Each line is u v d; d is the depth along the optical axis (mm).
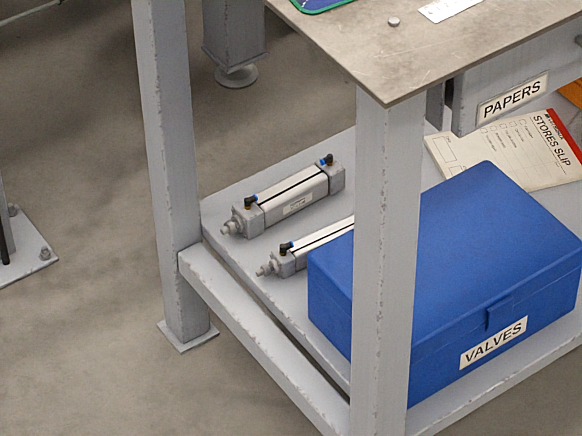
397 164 1446
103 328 2229
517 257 1848
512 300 1812
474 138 2173
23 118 2571
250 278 1994
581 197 2096
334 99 2598
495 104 1483
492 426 2093
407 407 1825
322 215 2074
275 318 2241
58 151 2510
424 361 1784
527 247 1860
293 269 1986
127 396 2137
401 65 1315
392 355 1651
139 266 2319
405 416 1752
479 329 1819
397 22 1353
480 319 1806
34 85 2635
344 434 1838
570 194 2100
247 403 2127
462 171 1961
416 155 1456
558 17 1365
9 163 2490
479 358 1863
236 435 2087
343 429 1843
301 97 2603
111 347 2203
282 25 2749
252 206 2031
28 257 2323
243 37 2542
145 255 2336
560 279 1870
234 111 2578
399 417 1743
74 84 2635
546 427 2090
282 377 1918
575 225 2056
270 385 2150
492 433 2084
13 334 2221
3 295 2278
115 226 2382
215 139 2527
